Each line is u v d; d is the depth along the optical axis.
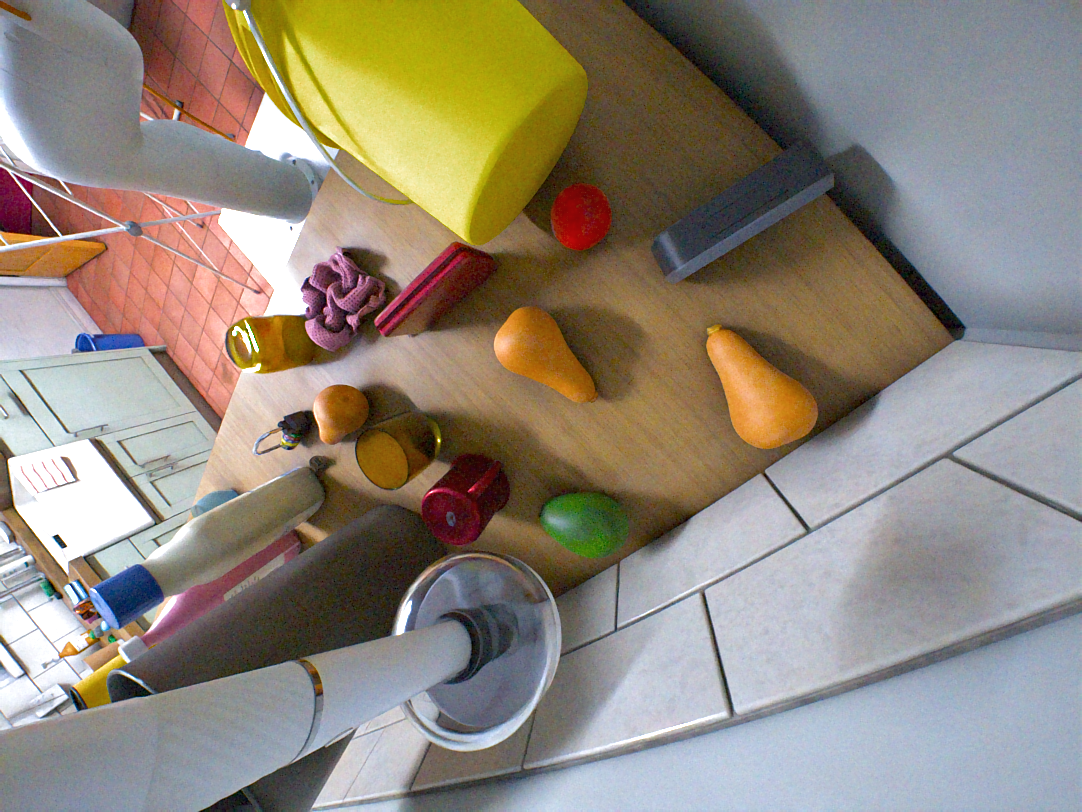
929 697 0.128
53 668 1.261
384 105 0.182
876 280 0.254
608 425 0.357
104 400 1.610
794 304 0.277
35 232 2.214
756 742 0.162
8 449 1.247
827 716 0.149
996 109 0.140
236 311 1.733
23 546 1.365
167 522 1.486
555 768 0.235
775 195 0.211
